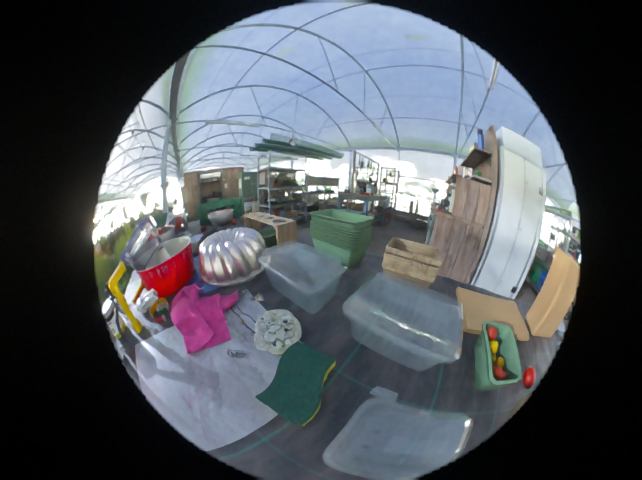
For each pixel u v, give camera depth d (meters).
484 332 0.138
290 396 0.106
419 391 0.119
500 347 0.114
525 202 0.560
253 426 0.061
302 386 0.121
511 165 0.563
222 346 0.161
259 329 0.207
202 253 0.291
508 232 0.787
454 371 0.131
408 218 4.743
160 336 0.103
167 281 0.198
